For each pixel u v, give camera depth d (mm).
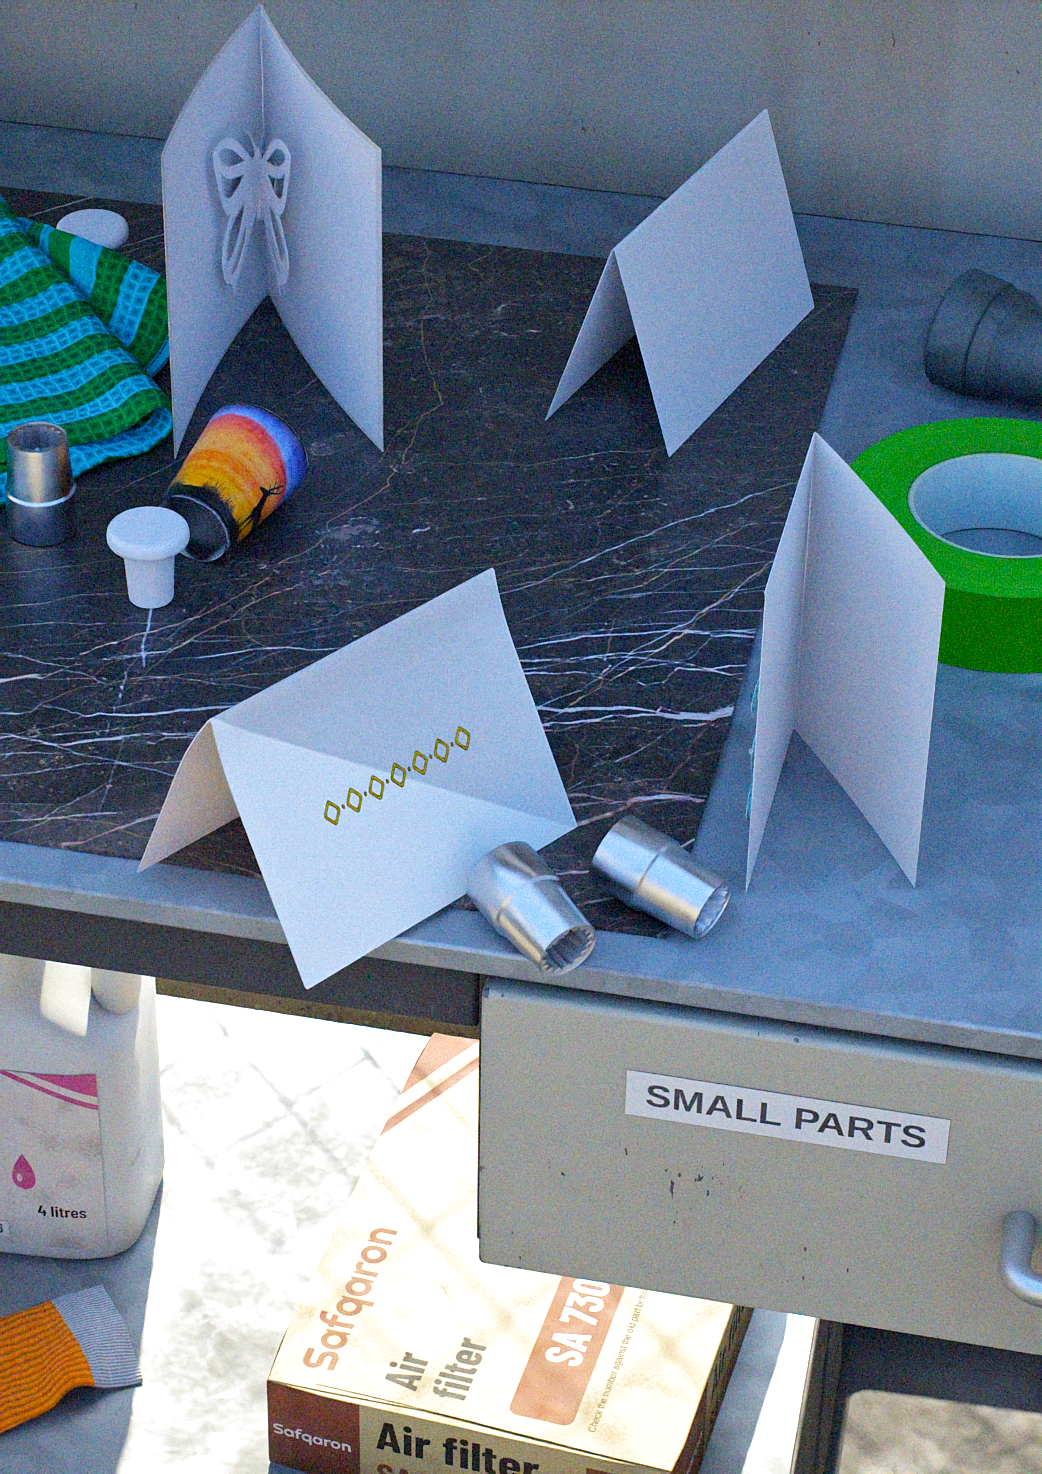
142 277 1709
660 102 1813
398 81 1836
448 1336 1899
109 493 1614
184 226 1609
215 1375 1958
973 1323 1423
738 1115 1386
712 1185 1410
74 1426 1927
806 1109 1377
